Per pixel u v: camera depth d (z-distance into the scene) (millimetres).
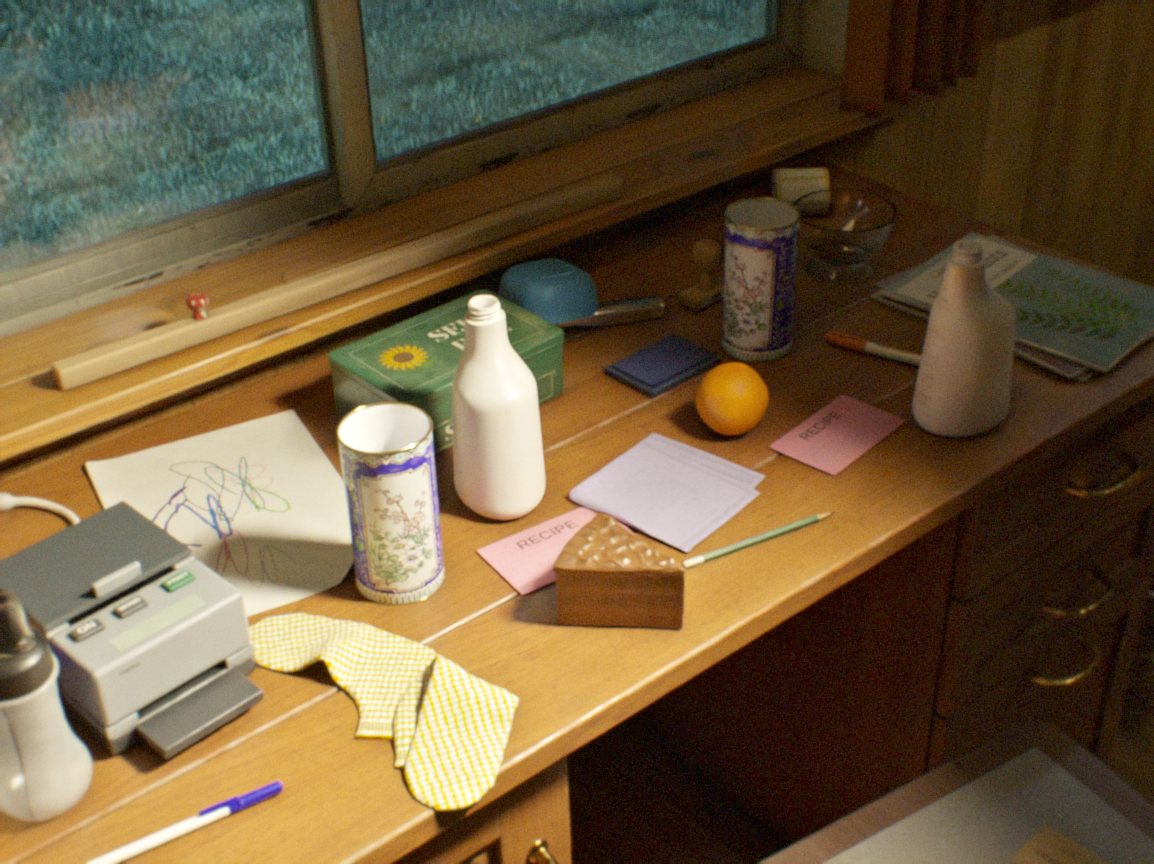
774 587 1300
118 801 1109
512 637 1253
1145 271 2905
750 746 1972
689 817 2057
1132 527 1789
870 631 1697
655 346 1631
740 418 1464
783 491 1419
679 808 2071
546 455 1479
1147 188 2777
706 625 1260
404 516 1245
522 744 1149
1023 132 2434
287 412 1556
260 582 1321
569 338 1675
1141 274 2900
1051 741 1532
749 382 1465
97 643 1129
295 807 1100
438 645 1247
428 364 1484
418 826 1090
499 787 1134
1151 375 1581
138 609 1159
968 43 2094
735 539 1358
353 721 1174
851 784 1831
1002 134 2397
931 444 1480
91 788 1121
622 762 2146
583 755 2159
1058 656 1782
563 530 1372
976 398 1455
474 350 1338
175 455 1493
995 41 2283
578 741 1177
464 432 1351
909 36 1993
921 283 1732
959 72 2116
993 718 1753
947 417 1467
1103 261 2781
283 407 1565
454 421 1365
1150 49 2585
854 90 1990
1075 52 2438
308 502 1421
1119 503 1718
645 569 1223
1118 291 1705
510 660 1229
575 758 2155
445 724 1152
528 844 1233
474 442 1347
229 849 1068
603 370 1613
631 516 1378
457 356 1495
